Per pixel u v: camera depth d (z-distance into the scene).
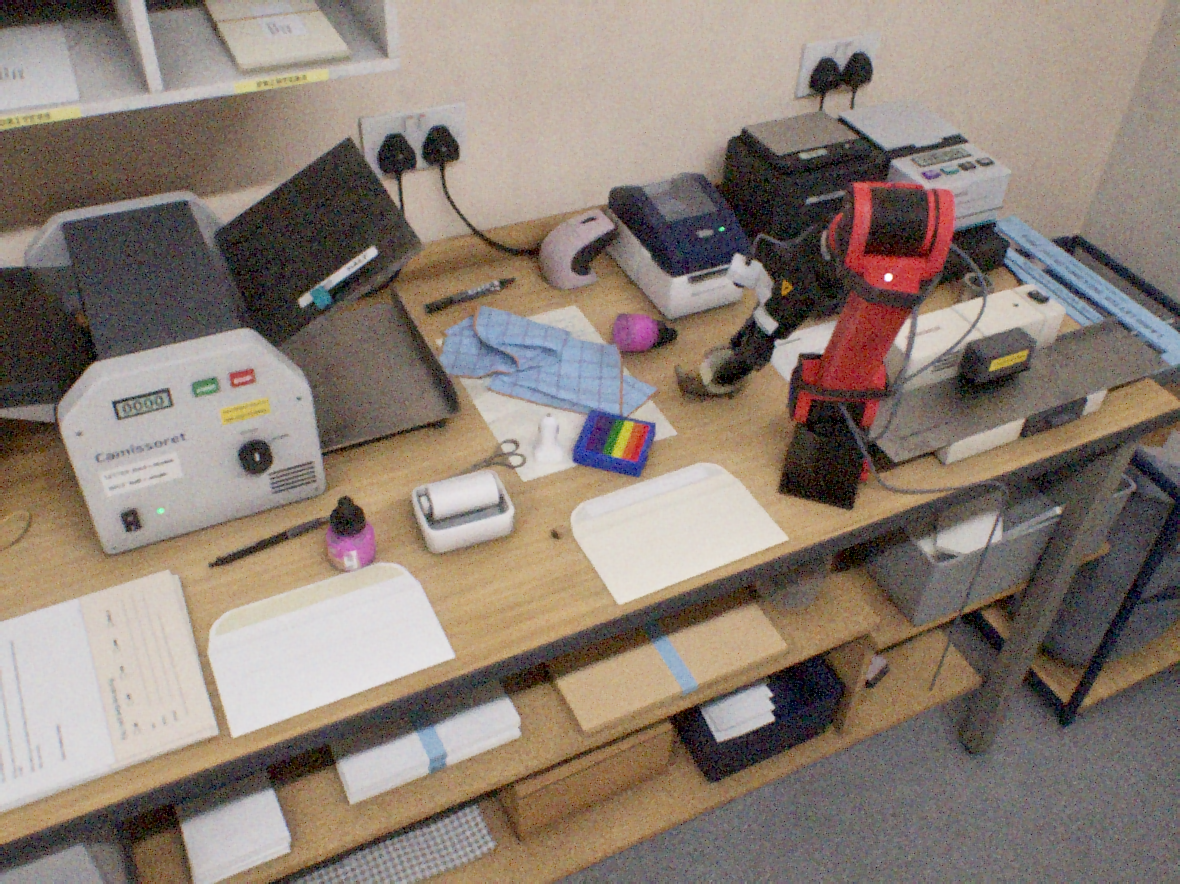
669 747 1.754
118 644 1.108
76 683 1.072
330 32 1.129
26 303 1.216
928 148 1.690
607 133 1.661
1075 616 2.092
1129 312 1.659
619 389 1.453
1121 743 2.114
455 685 1.116
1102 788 2.040
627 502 1.302
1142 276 2.262
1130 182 2.228
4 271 1.238
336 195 1.291
